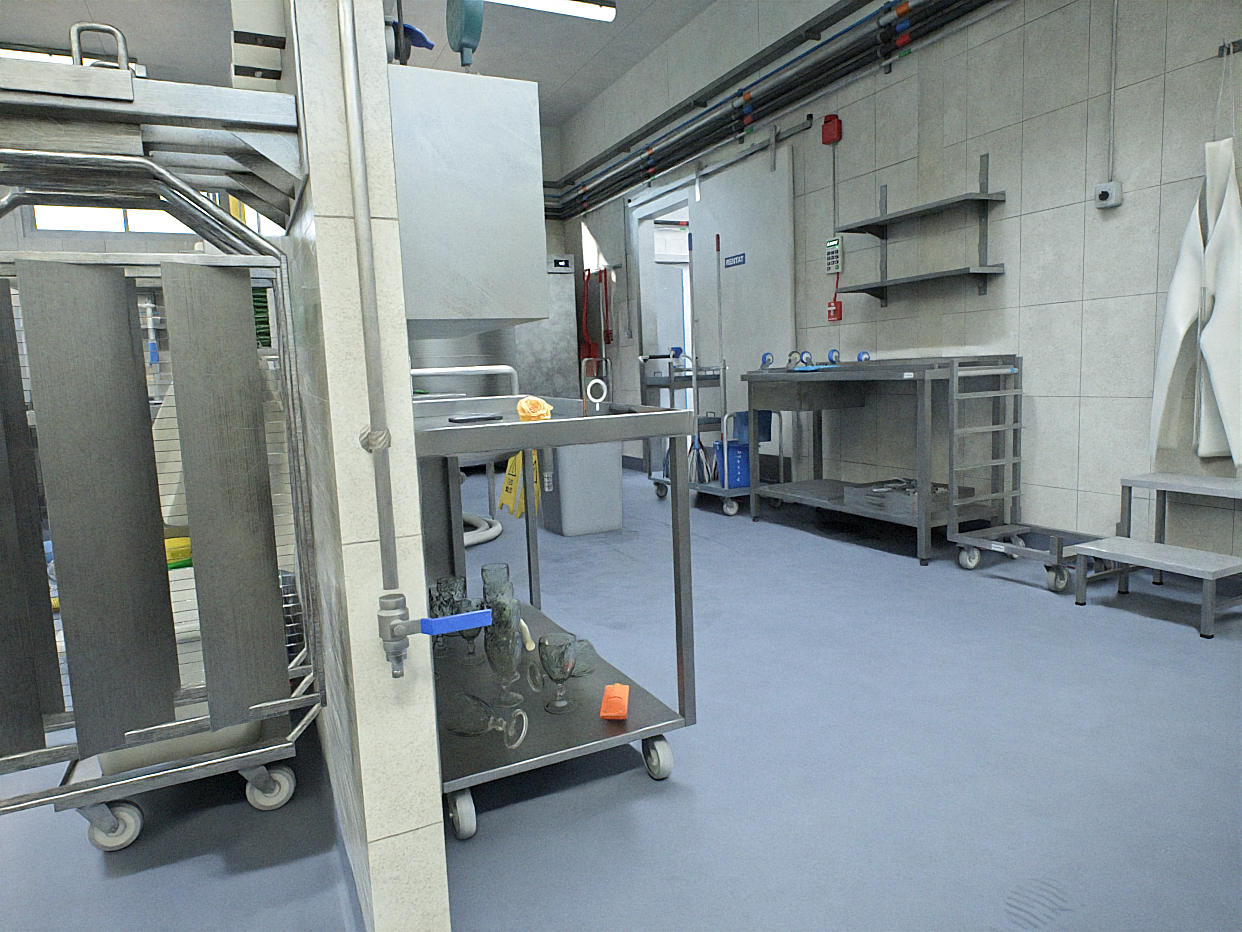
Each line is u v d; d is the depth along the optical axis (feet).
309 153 3.006
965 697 6.872
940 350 12.778
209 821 5.441
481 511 17.294
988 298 11.889
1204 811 5.046
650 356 18.236
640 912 4.342
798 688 7.216
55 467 2.822
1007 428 11.135
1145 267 9.823
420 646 3.361
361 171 2.958
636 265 21.916
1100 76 10.108
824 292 15.139
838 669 7.616
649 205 20.952
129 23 17.304
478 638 7.514
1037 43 10.831
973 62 11.758
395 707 3.336
